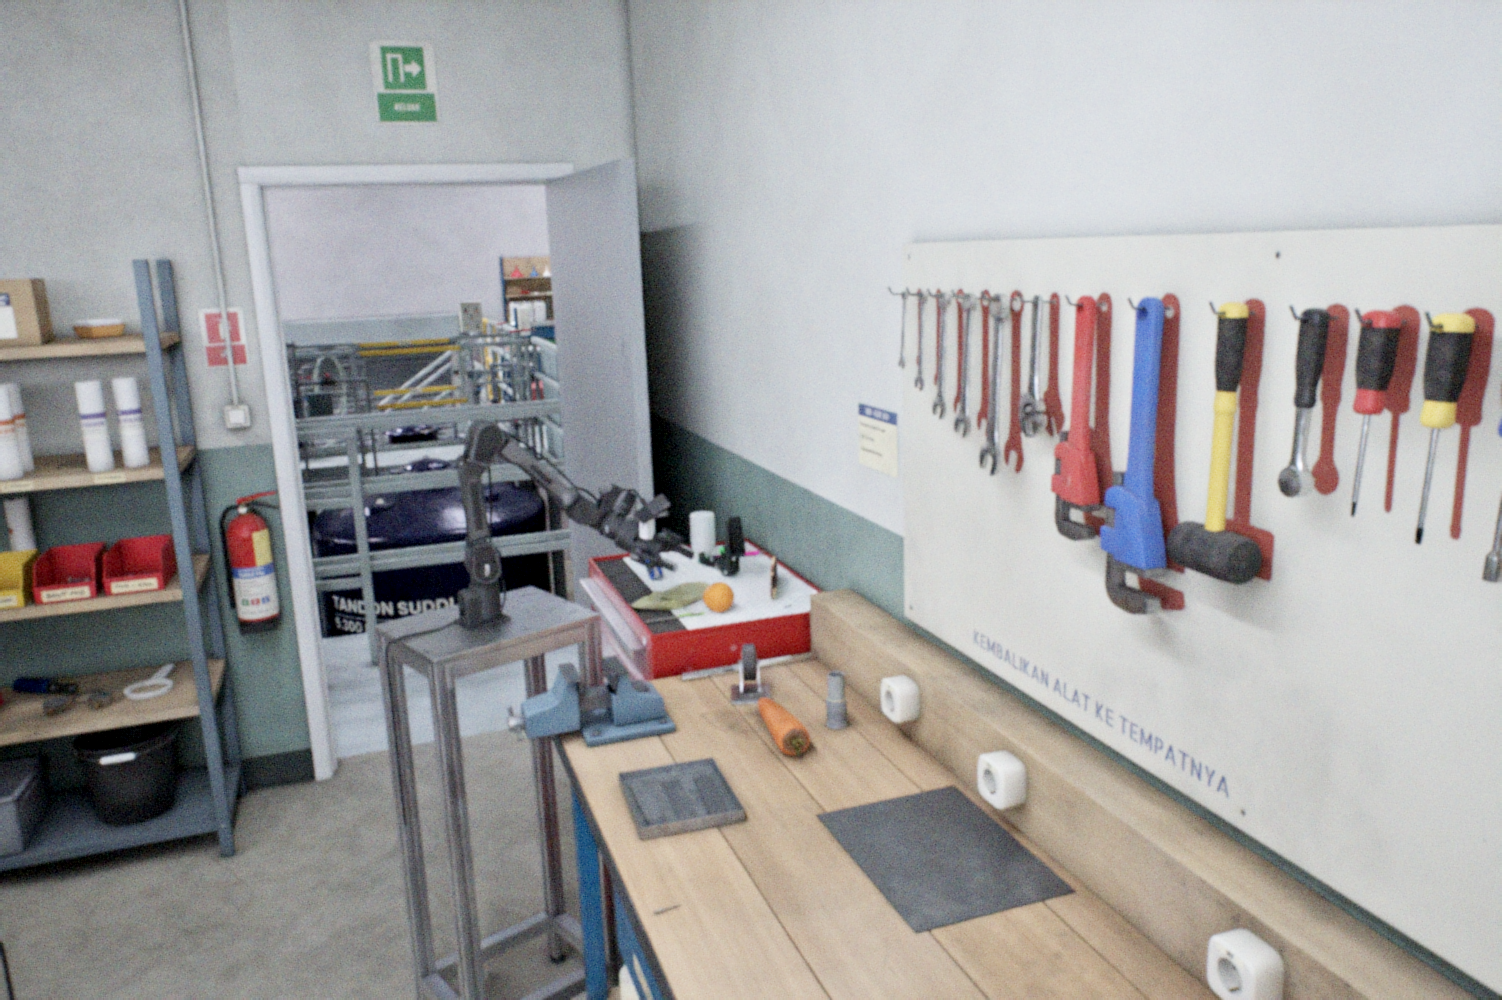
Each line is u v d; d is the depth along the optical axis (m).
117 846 3.309
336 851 3.427
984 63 1.766
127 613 3.609
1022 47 1.665
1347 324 1.147
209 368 3.553
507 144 3.731
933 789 1.849
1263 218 1.264
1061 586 1.681
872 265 2.218
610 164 3.032
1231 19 1.278
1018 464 1.757
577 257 3.483
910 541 2.142
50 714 3.253
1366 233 1.115
